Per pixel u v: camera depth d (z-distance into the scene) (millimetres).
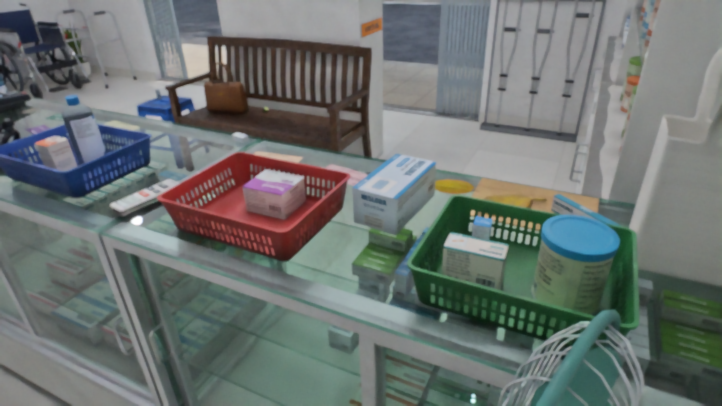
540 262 691
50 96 5184
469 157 3438
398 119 4208
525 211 816
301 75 3043
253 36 3181
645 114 975
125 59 5764
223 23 3245
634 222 818
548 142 3646
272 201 939
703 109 730
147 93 5184
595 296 666
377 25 3006
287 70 3183
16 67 4876
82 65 5770
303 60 3007
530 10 3505
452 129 3951
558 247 641
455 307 689
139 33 5453
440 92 4206
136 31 5460
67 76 5931
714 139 646
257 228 798
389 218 884
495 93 3906
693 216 707
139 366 1413
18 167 1092
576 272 642
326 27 2903
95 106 4808
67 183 1027
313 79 3011
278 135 2811
